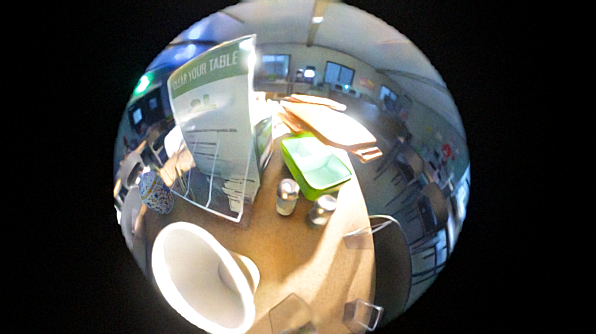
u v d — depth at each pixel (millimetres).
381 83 2497
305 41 1768
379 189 1273
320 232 208
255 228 201
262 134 228
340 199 269
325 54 2248
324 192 234
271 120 269
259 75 2845
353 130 174
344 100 3173
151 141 564
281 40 1791
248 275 75
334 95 3106
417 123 2500
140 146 375
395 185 1332
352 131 169
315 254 176
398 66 877
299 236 200
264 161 288
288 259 166
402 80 1497
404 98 2464
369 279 121
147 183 92
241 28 670
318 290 121
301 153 347
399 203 1114
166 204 148
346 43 1226
